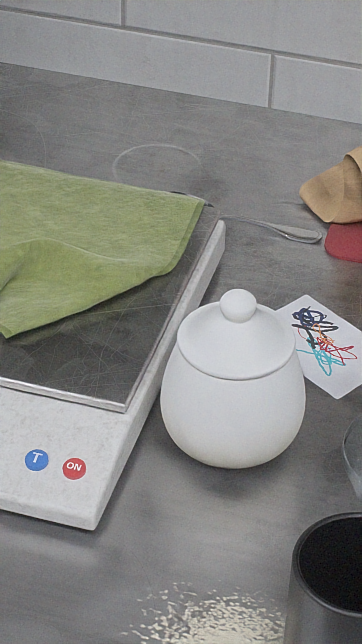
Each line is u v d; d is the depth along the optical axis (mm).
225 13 1436
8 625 962
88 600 979
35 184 1245
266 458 1051
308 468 1075
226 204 1323
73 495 1014
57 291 1132
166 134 1407
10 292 1135
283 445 1052
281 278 1243
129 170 1360
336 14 1403
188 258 1176
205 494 1054
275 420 1031
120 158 1375
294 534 1027
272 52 1447
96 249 1178
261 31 1437
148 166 1366
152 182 1346
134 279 1138
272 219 1307
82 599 980
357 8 1394
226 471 1071
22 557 1006
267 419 1027
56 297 1125
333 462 1080
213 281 1238
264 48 1447
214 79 1485
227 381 1011
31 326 1100
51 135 1402
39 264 1146
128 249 1178
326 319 1202
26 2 1493
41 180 1249
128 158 1375
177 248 1181
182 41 1469
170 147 1390
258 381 1013
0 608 973
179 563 1005
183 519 1035
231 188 1342
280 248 1275
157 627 963
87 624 964
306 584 860
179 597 983
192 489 1057
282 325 1045
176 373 1036
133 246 1182
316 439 1098
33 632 958
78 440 1042
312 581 925
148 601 979
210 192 1336
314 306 1214
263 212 1314
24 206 1221
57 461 1032
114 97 1456
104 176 1352
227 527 1030
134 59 1497
